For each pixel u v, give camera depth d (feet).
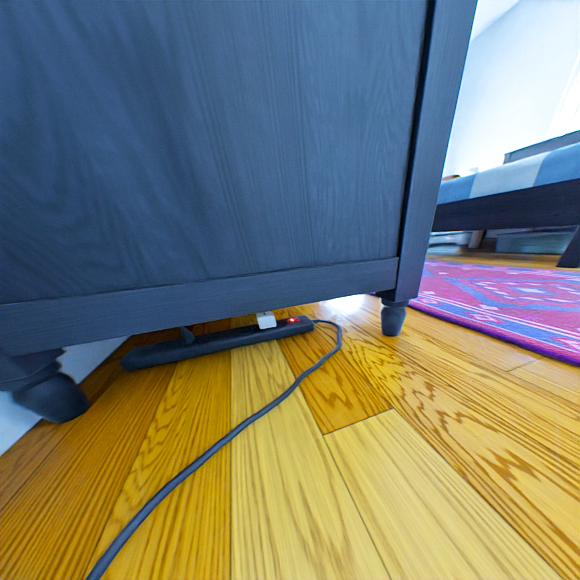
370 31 0.502
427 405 0.664
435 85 0.586
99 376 0.954
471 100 7.593
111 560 0.376
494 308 1.340
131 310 0.594
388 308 1.033
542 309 1.265
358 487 0.463
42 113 0.396
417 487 0.455
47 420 0.721
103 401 0.792
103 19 0.372
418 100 0.604
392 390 0.737
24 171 0.422
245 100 0.484
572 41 5.354
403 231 0.787
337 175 0.629
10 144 0.400
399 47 0.536
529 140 6.525
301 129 0.546
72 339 0.577
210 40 0.425
